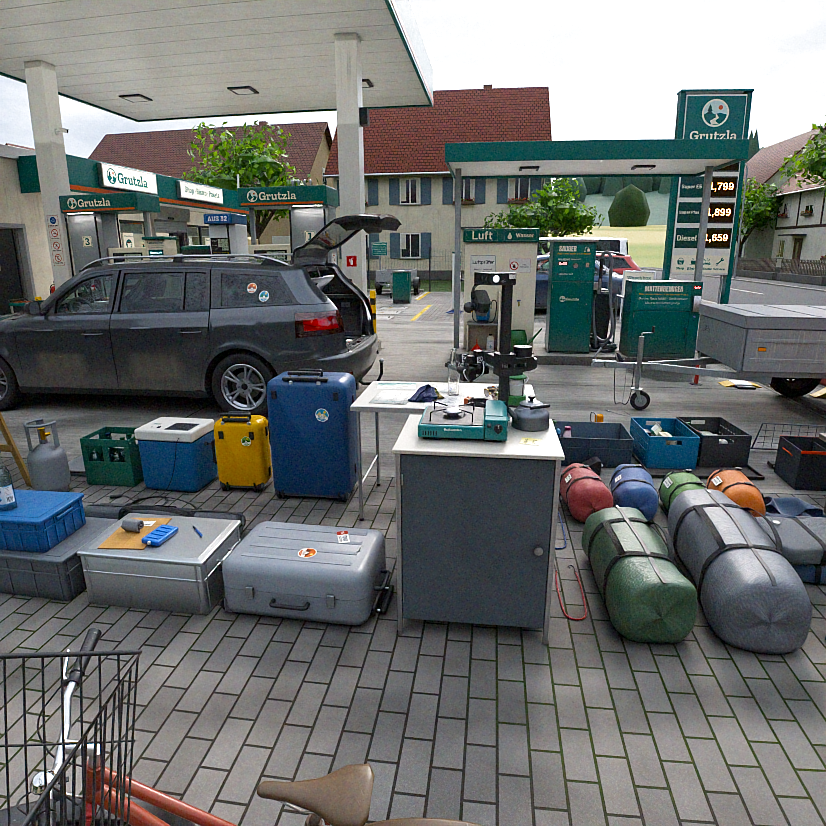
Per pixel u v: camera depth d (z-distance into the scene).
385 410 3.025
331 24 7.011
